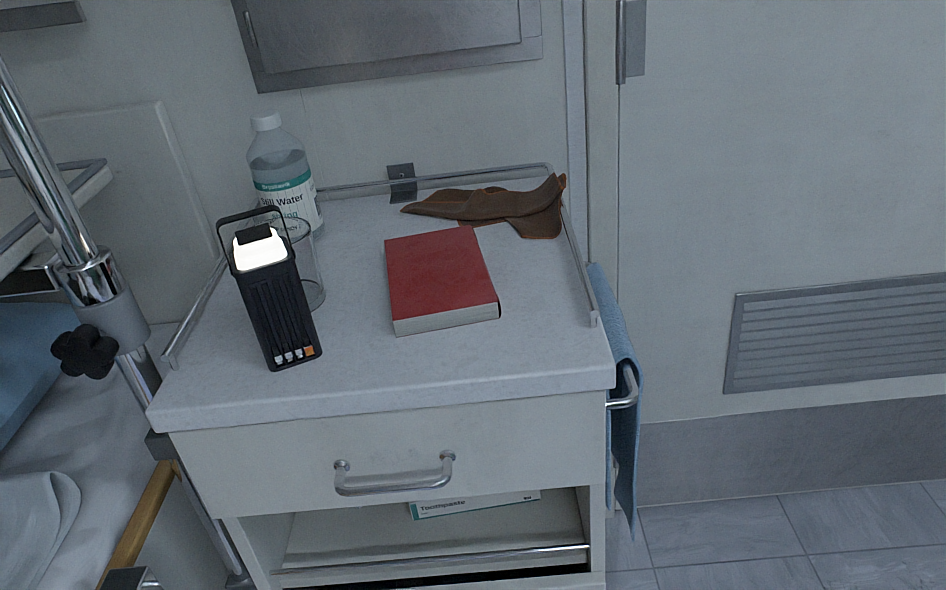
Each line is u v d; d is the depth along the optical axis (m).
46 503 0.719
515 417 0.642
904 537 1.298
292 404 0.621
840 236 1.051
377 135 0.946
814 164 0.982
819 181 0.997
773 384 1.216
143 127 0.899
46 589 0.663
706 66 0.899
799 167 0.984
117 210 0.968
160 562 0.775
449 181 0.987
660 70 0.901
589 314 0.673
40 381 0.851
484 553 0.811
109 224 0.980
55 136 0.904
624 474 0.956
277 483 0.688
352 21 0.821
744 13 0.862
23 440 0.855
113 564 0.707
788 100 0.927
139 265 1.020
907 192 1.010
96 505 0.749
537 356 0.626
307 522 0.923
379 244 0.852
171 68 0.888
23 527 0.716
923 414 1.273
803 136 0.957
